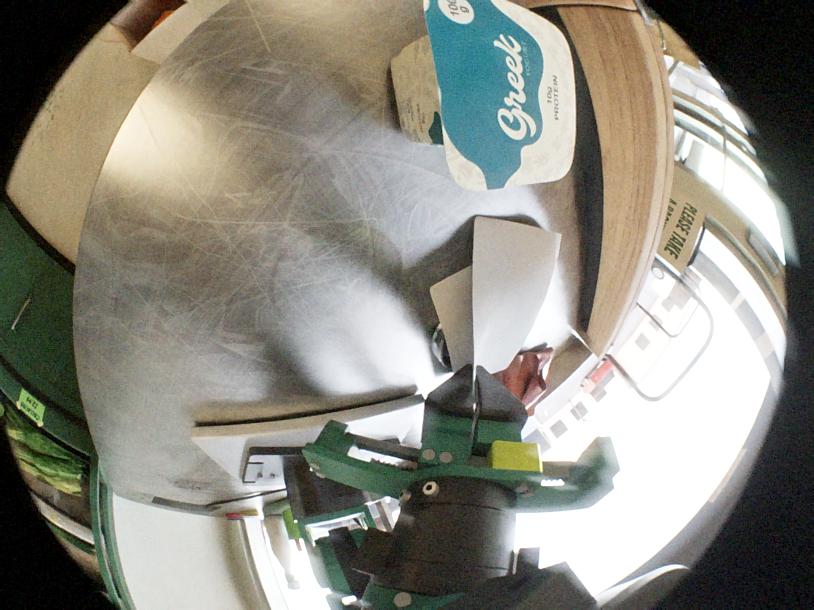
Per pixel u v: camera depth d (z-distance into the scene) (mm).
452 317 160
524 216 144
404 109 70
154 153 52
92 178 352
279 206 91
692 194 250
